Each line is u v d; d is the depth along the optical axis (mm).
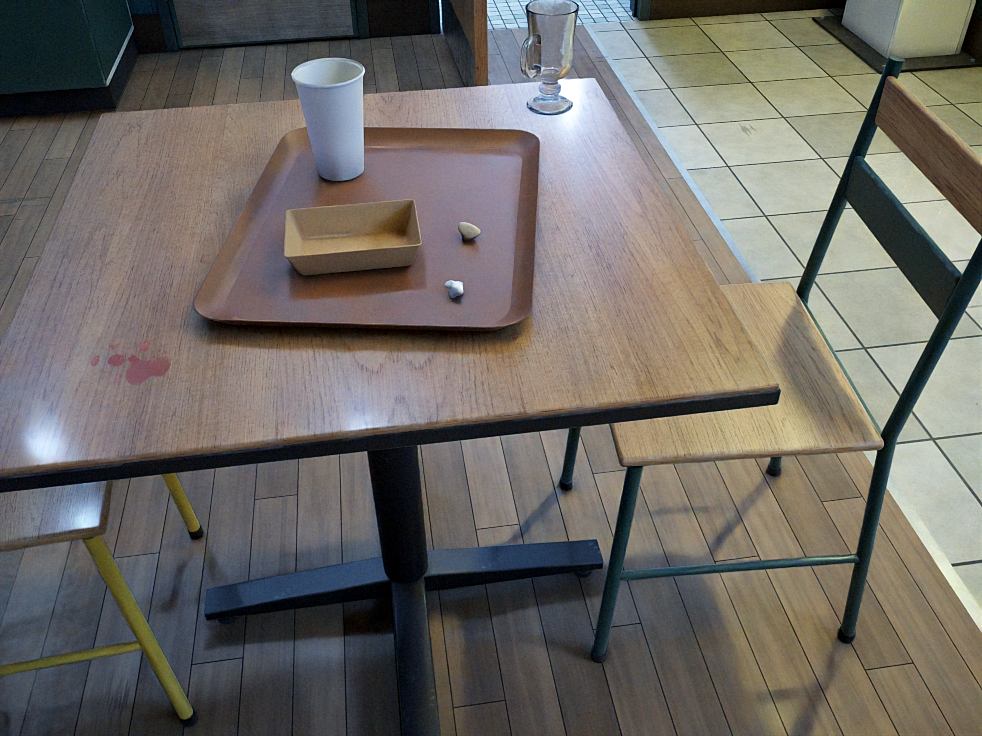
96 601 1584
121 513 1740
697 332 927
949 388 1987
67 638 1527
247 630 1534
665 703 1421
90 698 1441
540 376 876
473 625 1536
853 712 1405
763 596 1573
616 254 1042
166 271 1027
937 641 1500
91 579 1620
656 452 1202
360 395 858
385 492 1375
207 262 1040
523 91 1403
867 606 1555
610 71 3393
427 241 1064
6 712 1424
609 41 3632
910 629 1519
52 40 2956
